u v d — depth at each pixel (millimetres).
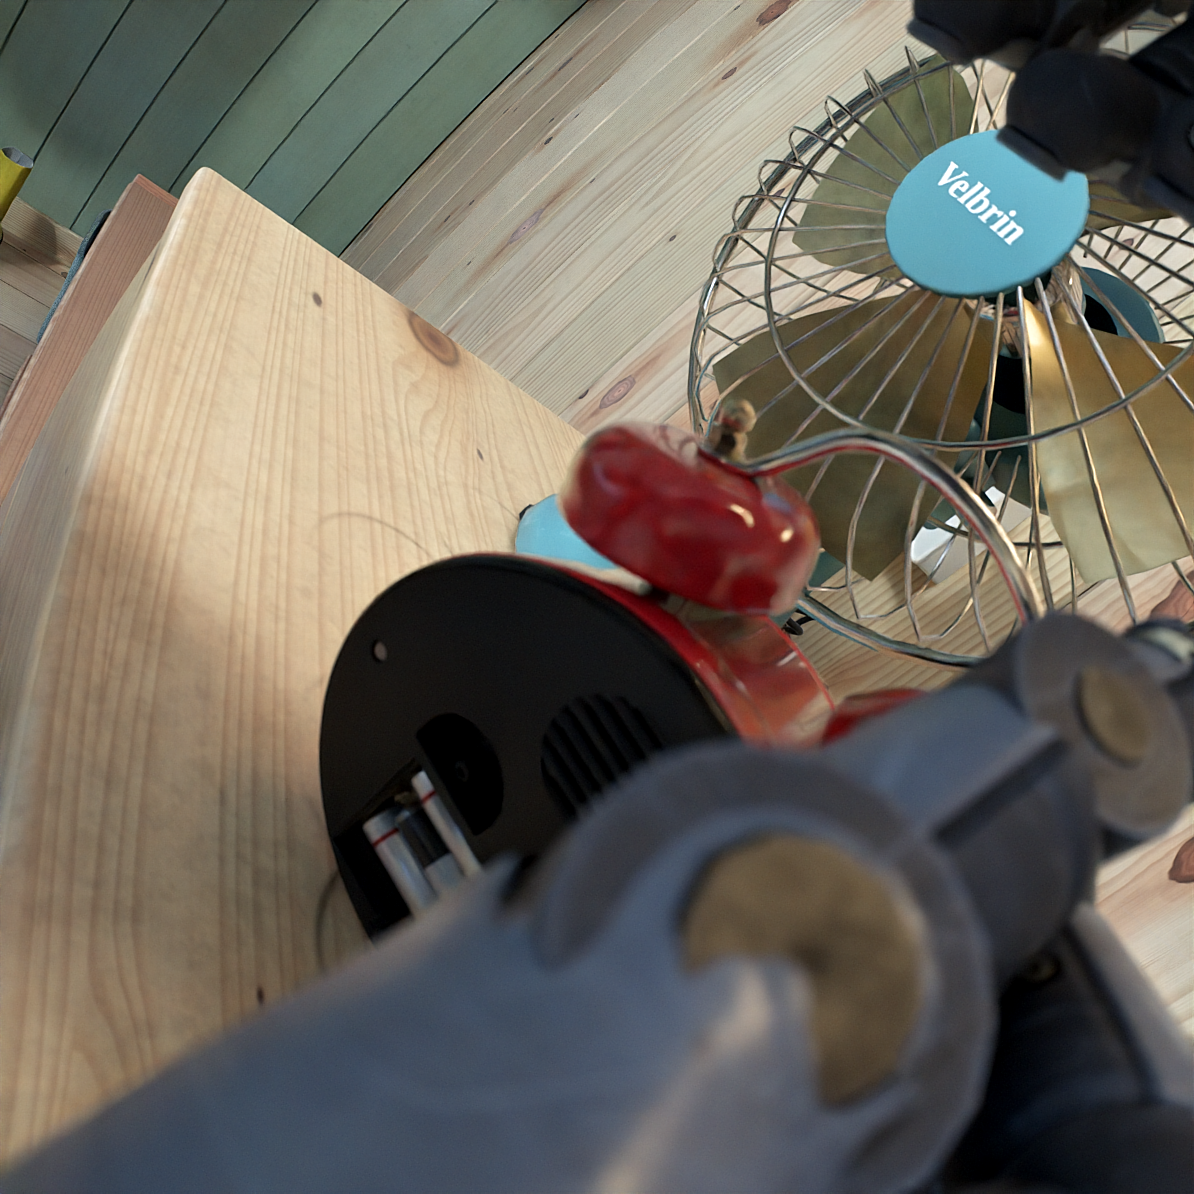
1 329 1282
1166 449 234
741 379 290
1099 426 243
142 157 1444
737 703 124
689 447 142
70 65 1275
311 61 1433
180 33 1306
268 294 312
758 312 790
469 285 1227
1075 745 53
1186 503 225
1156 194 80
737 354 322
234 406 252
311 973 156
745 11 1076
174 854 148
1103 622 485
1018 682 54
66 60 1267
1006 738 51
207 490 220
